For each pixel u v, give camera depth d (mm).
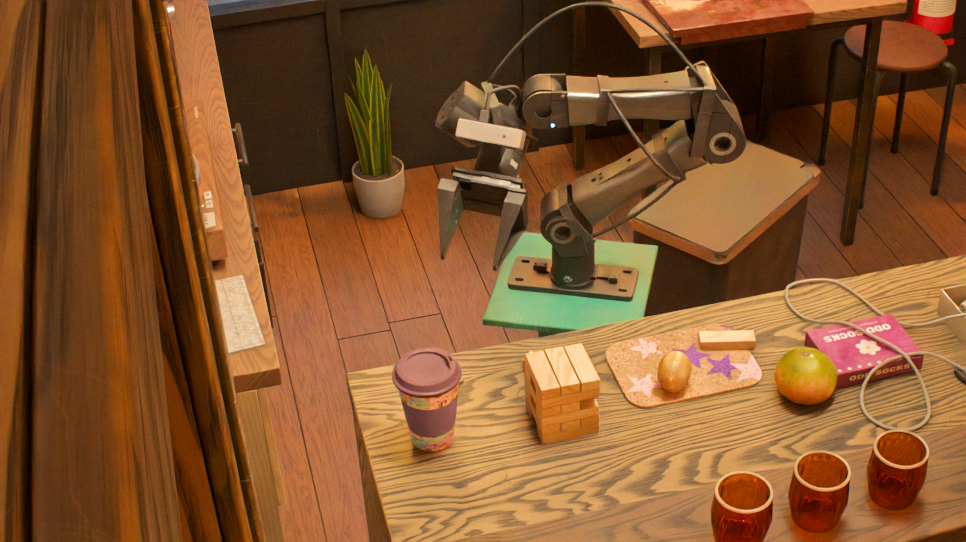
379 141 3826
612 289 2053
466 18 3915
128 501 78
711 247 2922
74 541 75
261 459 2103
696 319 1912
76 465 80
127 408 86
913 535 1502
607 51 4096
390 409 1780
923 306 1918
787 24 3221
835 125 4296
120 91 129
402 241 3847
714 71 4213
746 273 3043
